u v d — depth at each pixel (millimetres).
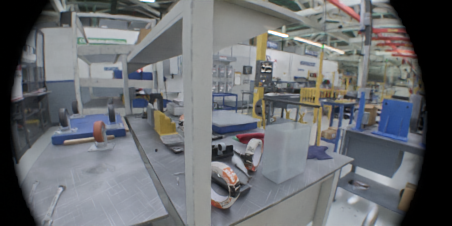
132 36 5020
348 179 1851
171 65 5782
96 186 505
